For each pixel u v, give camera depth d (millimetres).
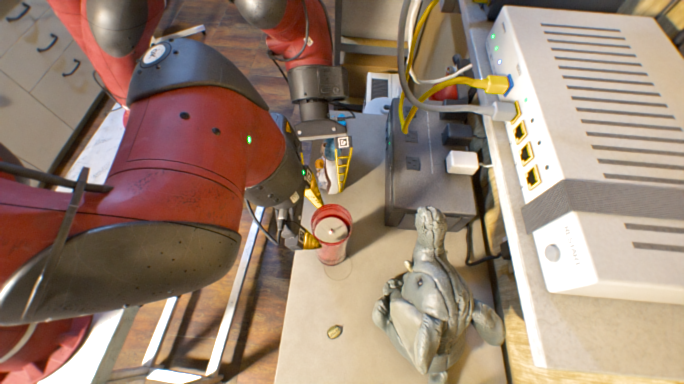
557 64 242
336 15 1419
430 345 377
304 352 538
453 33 1028
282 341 545
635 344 182
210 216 170
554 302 192
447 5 849
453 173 608
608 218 175
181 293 172
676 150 202
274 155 280
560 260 182
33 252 119
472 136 614
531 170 215
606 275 158
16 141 1442
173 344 1315
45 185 1674
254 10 366
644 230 171
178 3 2571
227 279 1458
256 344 1326
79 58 1735
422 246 426
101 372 567
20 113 1449
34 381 531
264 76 2166
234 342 1327
